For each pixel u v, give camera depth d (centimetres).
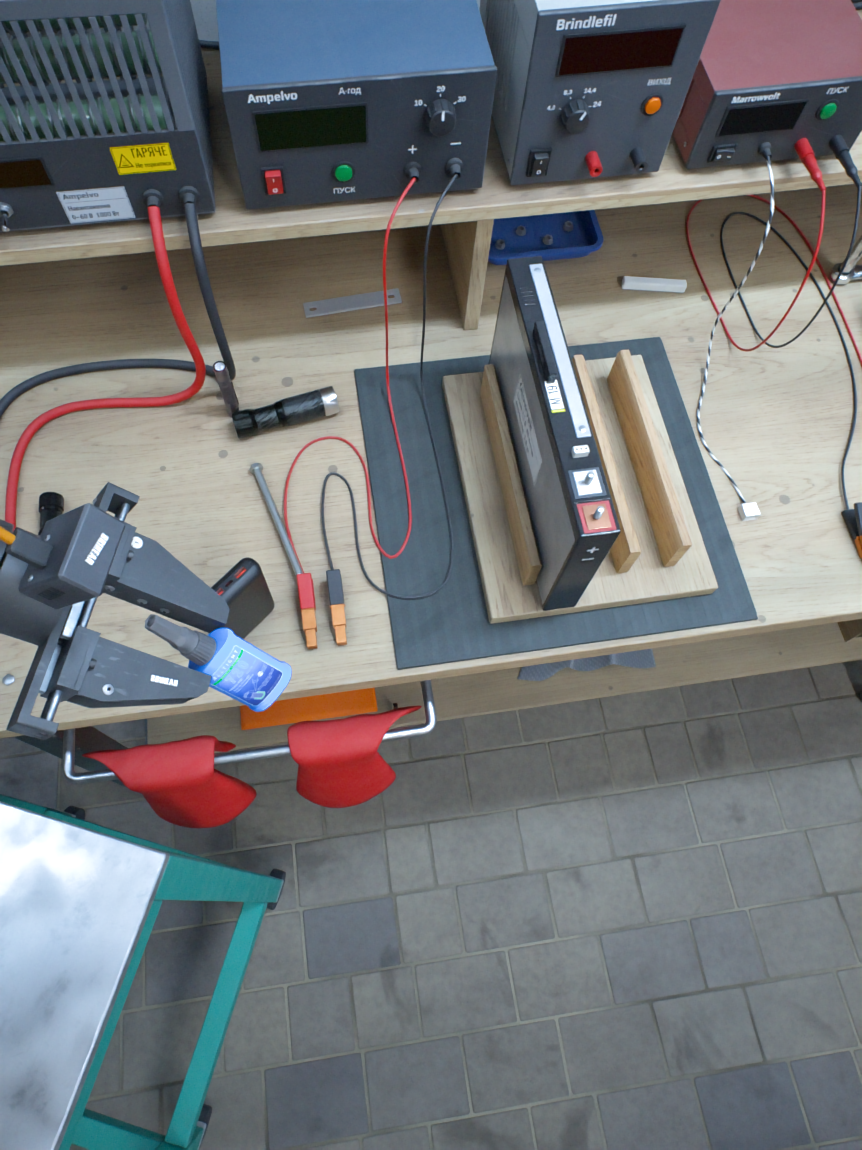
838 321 95.3
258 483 83.8
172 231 72.7
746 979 142.1
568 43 62.7
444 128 66.4
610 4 61.1
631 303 95.9
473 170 72.6
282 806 153.4
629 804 154.6
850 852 151.5
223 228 72.9
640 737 160.2
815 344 93.8
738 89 69.3
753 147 74.9
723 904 147.3
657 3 61.2
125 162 66.7
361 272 97.3
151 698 43.6
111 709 74.3
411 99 65.3
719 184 76.5
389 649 77.2
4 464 85.2
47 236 72.2
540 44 62.6
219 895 91.7
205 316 94.0
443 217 75.2
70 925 64.7
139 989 140.0
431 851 150.6
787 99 70.7
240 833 151.2
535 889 147.9
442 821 152.8
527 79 65.4
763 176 76.9
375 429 87.3
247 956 124.0
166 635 44.9
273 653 76.8
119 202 70.1
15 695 74.7
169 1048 136.4
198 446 86.5
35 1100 59.7
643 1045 137.7
